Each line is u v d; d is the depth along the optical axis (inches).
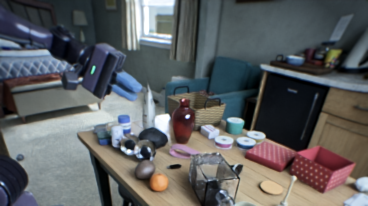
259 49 94.65
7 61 123.07
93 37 206.42
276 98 74.18
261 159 34.84
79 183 81.88
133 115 136.71
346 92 57.34
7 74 121.78
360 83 55.43
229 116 91.80
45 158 94.54
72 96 128.10
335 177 29.08
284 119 74.52
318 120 65.10
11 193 16.31
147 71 163.08
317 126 65.92
